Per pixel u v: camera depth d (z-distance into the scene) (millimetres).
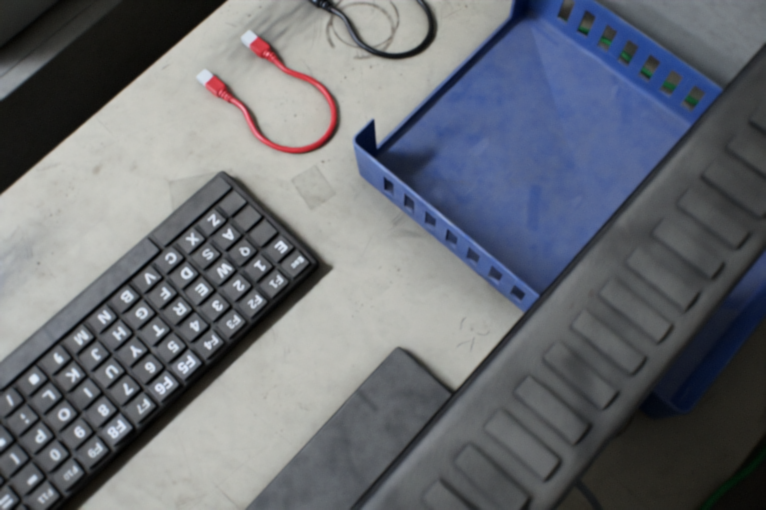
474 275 679
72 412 629
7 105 798
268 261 669
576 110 727
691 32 701
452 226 626
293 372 655
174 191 714
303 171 717
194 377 641
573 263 240
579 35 740
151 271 669
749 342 653
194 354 643
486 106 731
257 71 755
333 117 729
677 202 240
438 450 218
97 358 644
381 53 752
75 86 858
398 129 718
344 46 762
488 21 767
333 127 727
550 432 219
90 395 633
